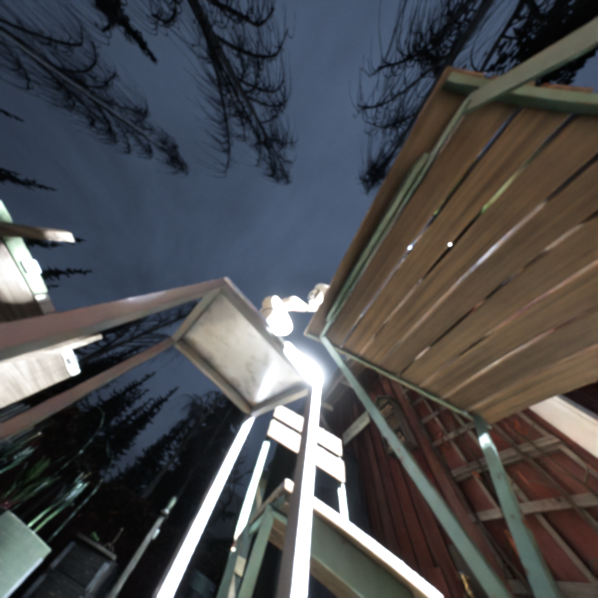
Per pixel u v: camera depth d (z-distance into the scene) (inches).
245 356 19.25
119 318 7.95
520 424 37.65
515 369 14.62
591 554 28.79
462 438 43.73
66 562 108.00
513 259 11.92
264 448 24.82
